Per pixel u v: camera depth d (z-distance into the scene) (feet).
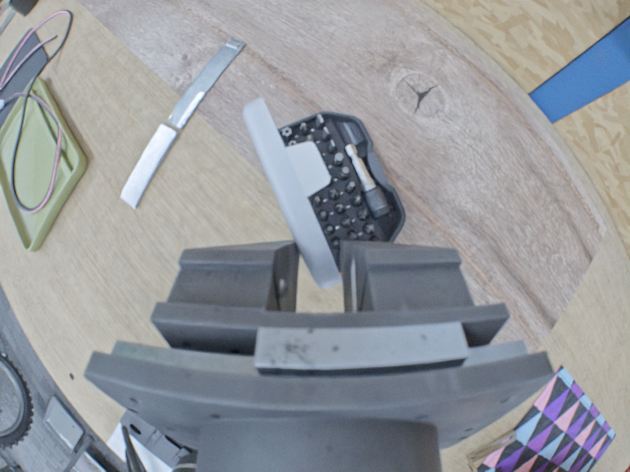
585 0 0.311
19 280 0.760
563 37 0.468
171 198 0.754
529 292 0.722
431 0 0.748
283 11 0.761
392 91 0.746
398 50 0.750
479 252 0.729
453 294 0.211
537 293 0.721
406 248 0.245
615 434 0.681
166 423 0.204
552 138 0.739
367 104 0.746
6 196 0.723
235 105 0.753
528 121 0.737
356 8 0.758
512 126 0.737
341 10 0.758
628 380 0.696
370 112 0.745
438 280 0.223
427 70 0.747
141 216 0.754
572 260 0.721
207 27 0.765
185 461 0.565
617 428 0.685
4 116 0.772
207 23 0.766
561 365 0.709
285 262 0.318
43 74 0.788
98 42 0.783
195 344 0.202
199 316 0.188
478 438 0.715
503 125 0.738
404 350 0.167
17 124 0.773
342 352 0.168
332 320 0.186
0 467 3.235
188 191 0.754
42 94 0.773
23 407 2.915
